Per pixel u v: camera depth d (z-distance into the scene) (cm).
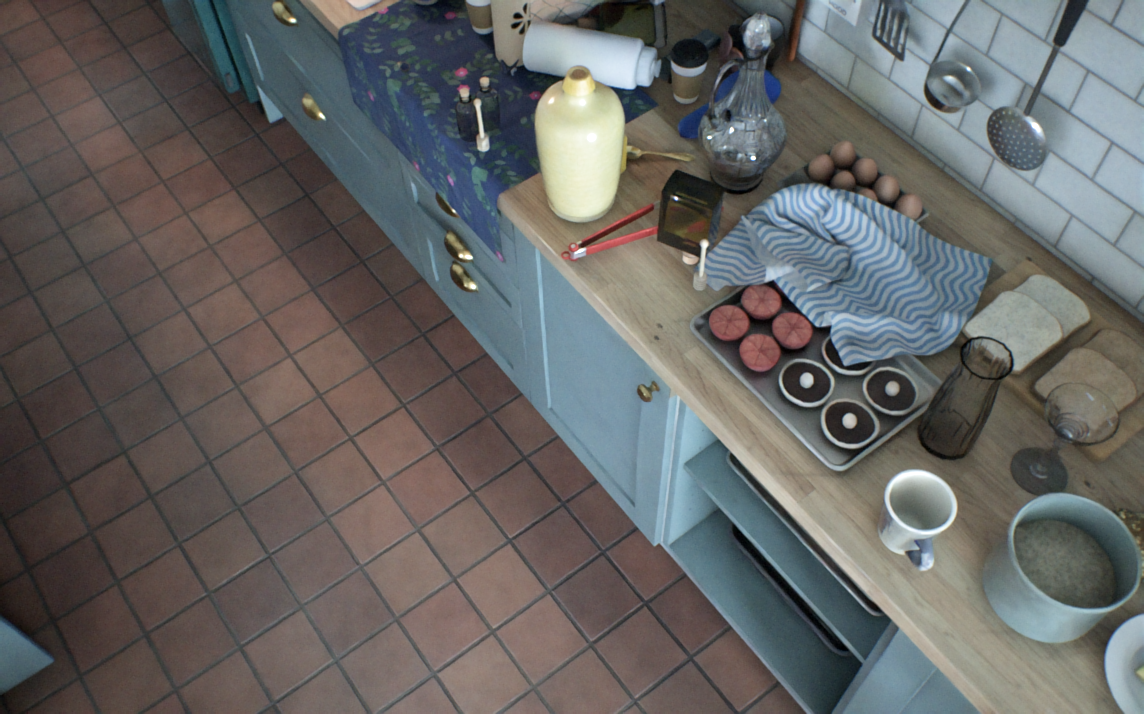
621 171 181.9
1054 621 130.9
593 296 170.0
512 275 210.1
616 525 246.4
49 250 295.6
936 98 159.4
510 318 225.9
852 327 160.0
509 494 251.3
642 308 167.5
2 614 238.0
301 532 247.2
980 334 159.1
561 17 200.5
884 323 160.1
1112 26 141.8
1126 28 140.3
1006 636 137.6
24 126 322.6
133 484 255.1
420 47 202.0
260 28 270.9
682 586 237.9
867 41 180.8
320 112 264.5
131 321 281.6
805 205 171.6
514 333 229.1
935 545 144.7
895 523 136.4
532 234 177.8
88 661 231.7
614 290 169.6
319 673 229.1
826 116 189.7
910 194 170.4
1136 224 155.3
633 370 185.9
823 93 192.9
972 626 138.4
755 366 157.6
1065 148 158.6
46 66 337.2
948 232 174.5
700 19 204.7
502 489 252.1
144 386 270.3
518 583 239.2
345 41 204.5
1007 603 135.1
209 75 333.2
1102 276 165.6
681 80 186.7
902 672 158.5
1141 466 150.5
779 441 154.0
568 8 199.7
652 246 174.3
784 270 165.4
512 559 242.4
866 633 178.1
